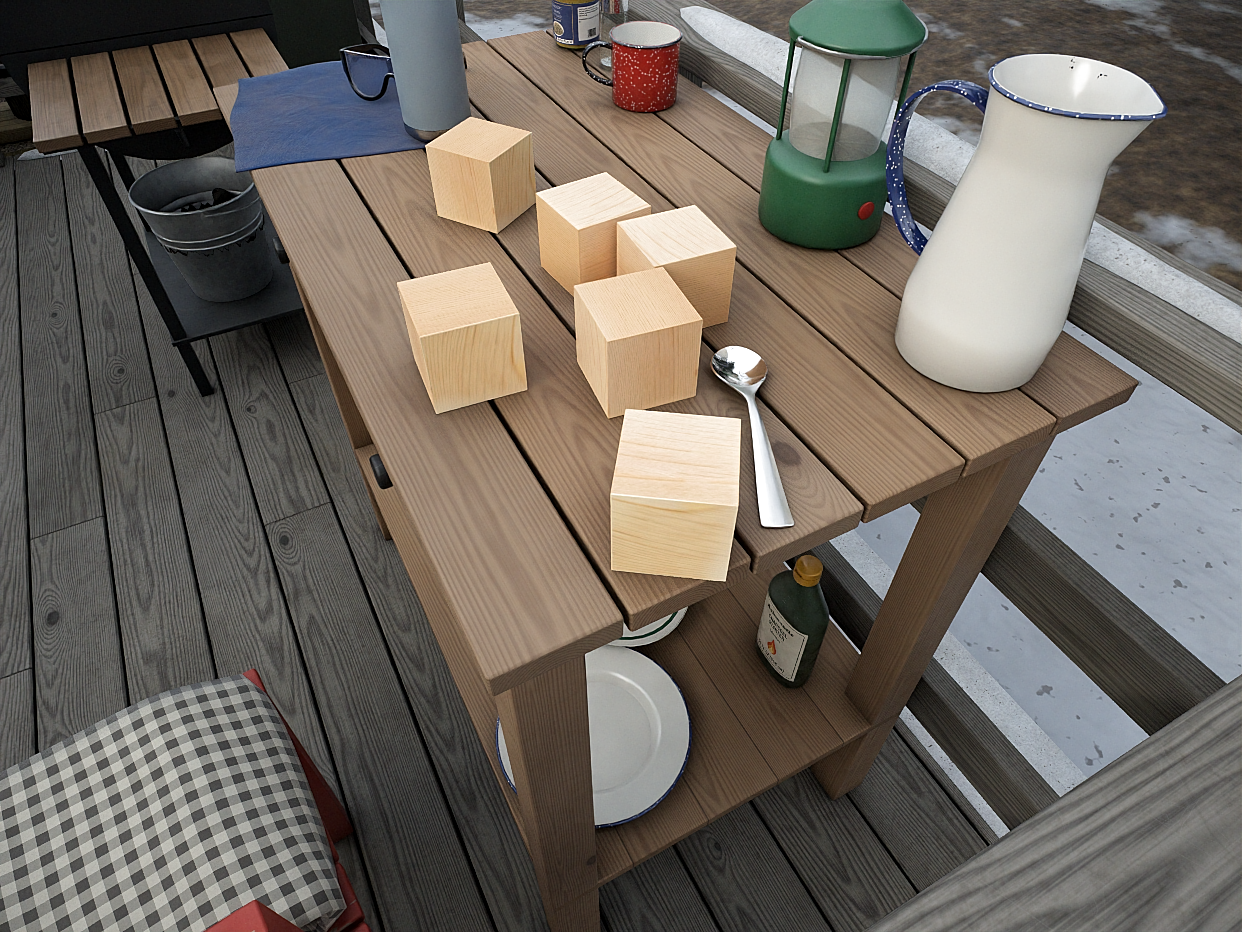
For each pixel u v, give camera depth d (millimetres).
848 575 1221
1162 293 667
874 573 1608
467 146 776
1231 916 349
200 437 1857
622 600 509
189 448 1833
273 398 1952
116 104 1250
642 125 984
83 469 1786
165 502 1721
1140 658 768
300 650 1501
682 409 630
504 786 1036
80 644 1482
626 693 1125
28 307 2203
